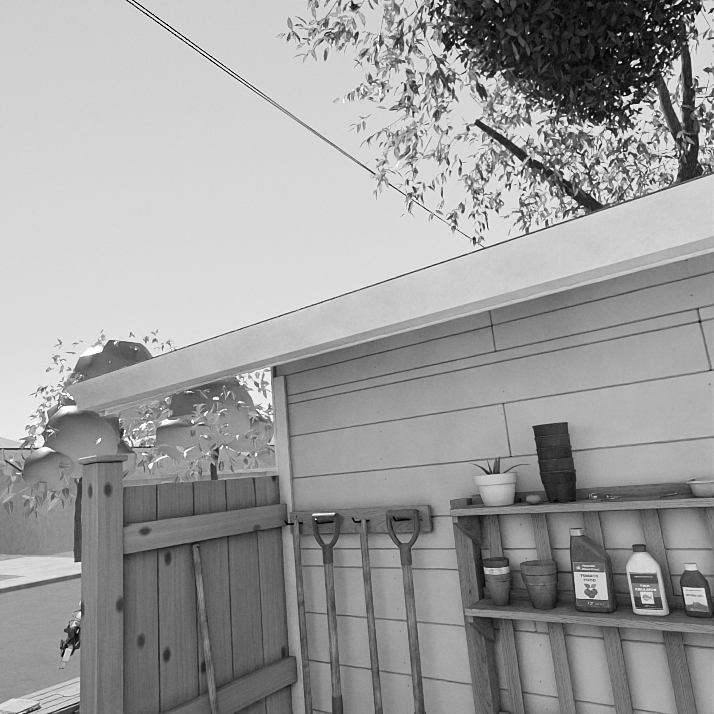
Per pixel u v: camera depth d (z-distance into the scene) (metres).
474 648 1.745
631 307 1.663
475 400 1.926
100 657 1.629
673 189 0.918
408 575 1.892
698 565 1.491
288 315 1.414
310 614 2.246
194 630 1.943
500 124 8.531
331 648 2.036
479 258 1.114
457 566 1.896
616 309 1.687
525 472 1.795
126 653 1.739
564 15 4.938
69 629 3.426
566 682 1.611
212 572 2.049
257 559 2.230
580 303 1.755
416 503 2.017
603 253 1.007
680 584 1.409
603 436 1.668
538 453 1.626
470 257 1.126
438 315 1.239
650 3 5.328
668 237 0.949
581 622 1.472
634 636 1.561
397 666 1.988
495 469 1.709
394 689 1.985
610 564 1.513
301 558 2.307
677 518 1.532
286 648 2.261
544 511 1.541
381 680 2.020
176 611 1.903
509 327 1.883
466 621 1.771
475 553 1.795
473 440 1.914
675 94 9.240
